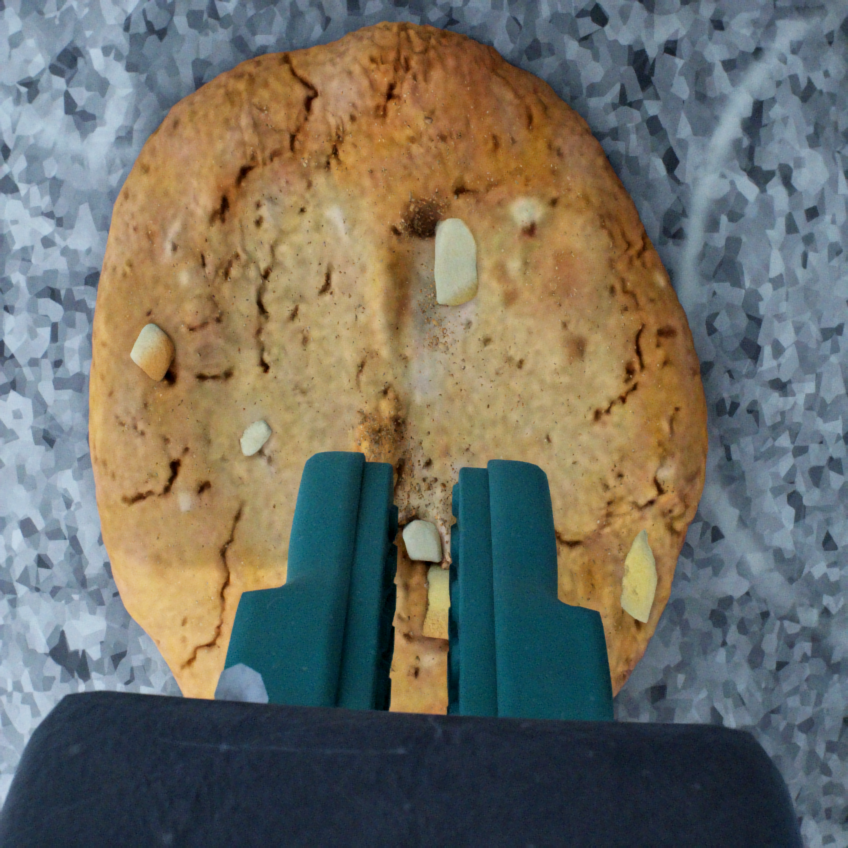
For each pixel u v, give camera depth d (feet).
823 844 0.581
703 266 0.561
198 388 0.536
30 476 0.571
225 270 0.532
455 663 0.372
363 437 0.533
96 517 0.572
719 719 0.577
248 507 0.543
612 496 0.536
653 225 0.560
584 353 0.535
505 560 0.403
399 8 0.553
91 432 0.546
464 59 0.525
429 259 0.538
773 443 0.566
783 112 0.555
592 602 0.538
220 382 0.536
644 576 0.539
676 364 0.535
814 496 0.568
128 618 0.575
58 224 0.562
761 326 0.562
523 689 0.348
